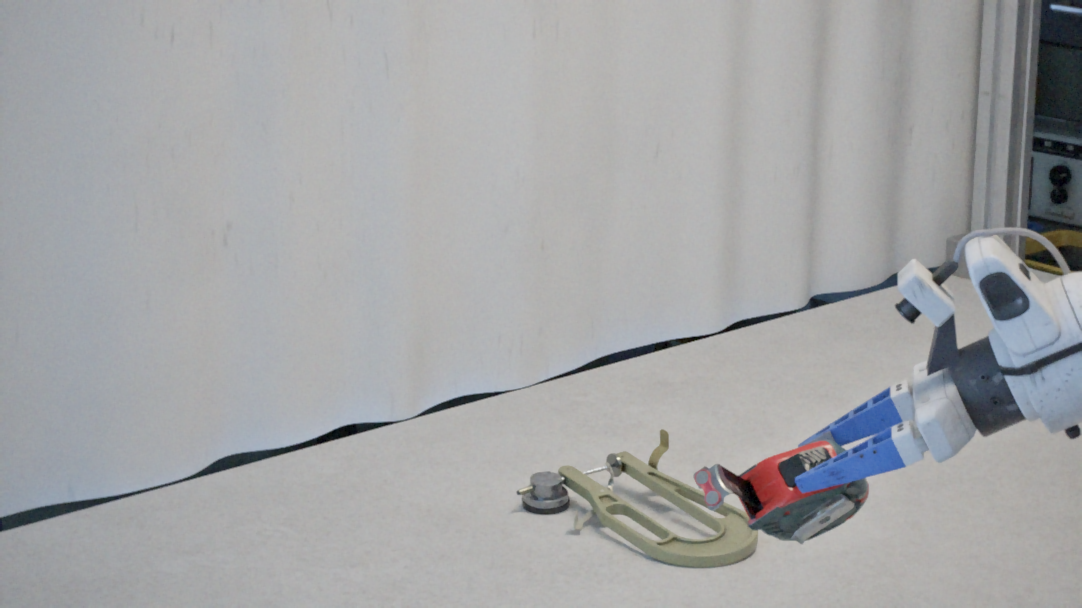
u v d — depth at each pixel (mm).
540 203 2206
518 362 2224
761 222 2418
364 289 2111
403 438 2105
